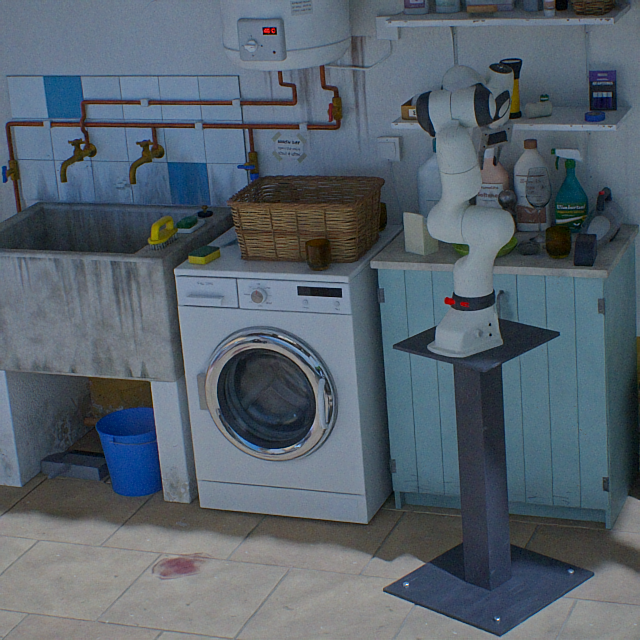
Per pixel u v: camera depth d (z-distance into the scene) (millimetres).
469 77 4722
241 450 5596
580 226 5494
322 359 5432
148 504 5880
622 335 5455
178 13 5875
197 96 5942
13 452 6051
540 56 5474
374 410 5576
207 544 5559
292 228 5837
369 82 5710
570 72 5457
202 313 5527
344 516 5592
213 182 6032
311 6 5302
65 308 5710
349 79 5732
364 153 5801
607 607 4979
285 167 5924
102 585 5348
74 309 5698
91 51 6043
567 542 5381
